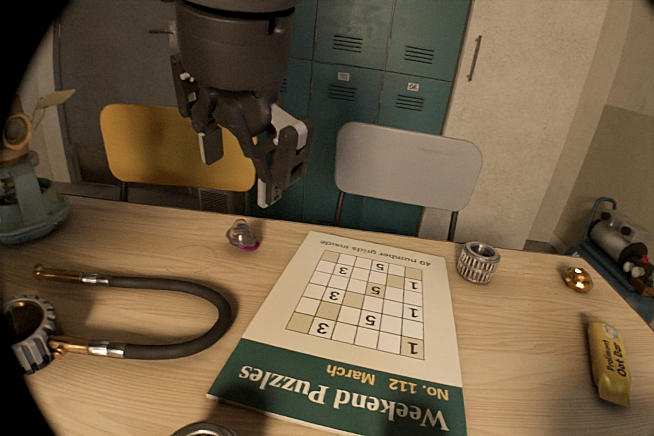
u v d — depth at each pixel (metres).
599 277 0.449
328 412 0.220
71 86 1.766
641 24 1.484
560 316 0.357
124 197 0.802
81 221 0.391
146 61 1.724
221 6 0.157
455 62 1.299
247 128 0.237
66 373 0.208
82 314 0.261
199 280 0.330
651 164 1.456
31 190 0.319
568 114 1.400
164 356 0.230
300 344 0.270
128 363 0.230
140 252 0.355
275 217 1.637
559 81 1.334
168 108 0.710
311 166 1.513
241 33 0.173
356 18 1.226
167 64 1.736
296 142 0.224
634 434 0.222
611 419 0.237
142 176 0.779
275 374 0.241
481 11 1.217
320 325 0.293
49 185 0.376
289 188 1.565
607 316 0.366
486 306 0.358
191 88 0.265
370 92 1.359
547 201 2.128
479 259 0.378
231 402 0.215
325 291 0.336
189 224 0.425
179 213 0.448
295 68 1.315
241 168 0.789
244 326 0.285
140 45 1.681
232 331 0.278
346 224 1.657
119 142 0.734
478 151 0.814
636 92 1.565
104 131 0.718
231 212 1.882
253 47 0.182
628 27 1.595
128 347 0.224
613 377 0.256
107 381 0.212
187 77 0.250
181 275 0.332
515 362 0.288
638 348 0.318
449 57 1.291
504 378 0.270
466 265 0.392
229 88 0.199
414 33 1.250
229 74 0.191
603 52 1.678
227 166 0.785
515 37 1.258
